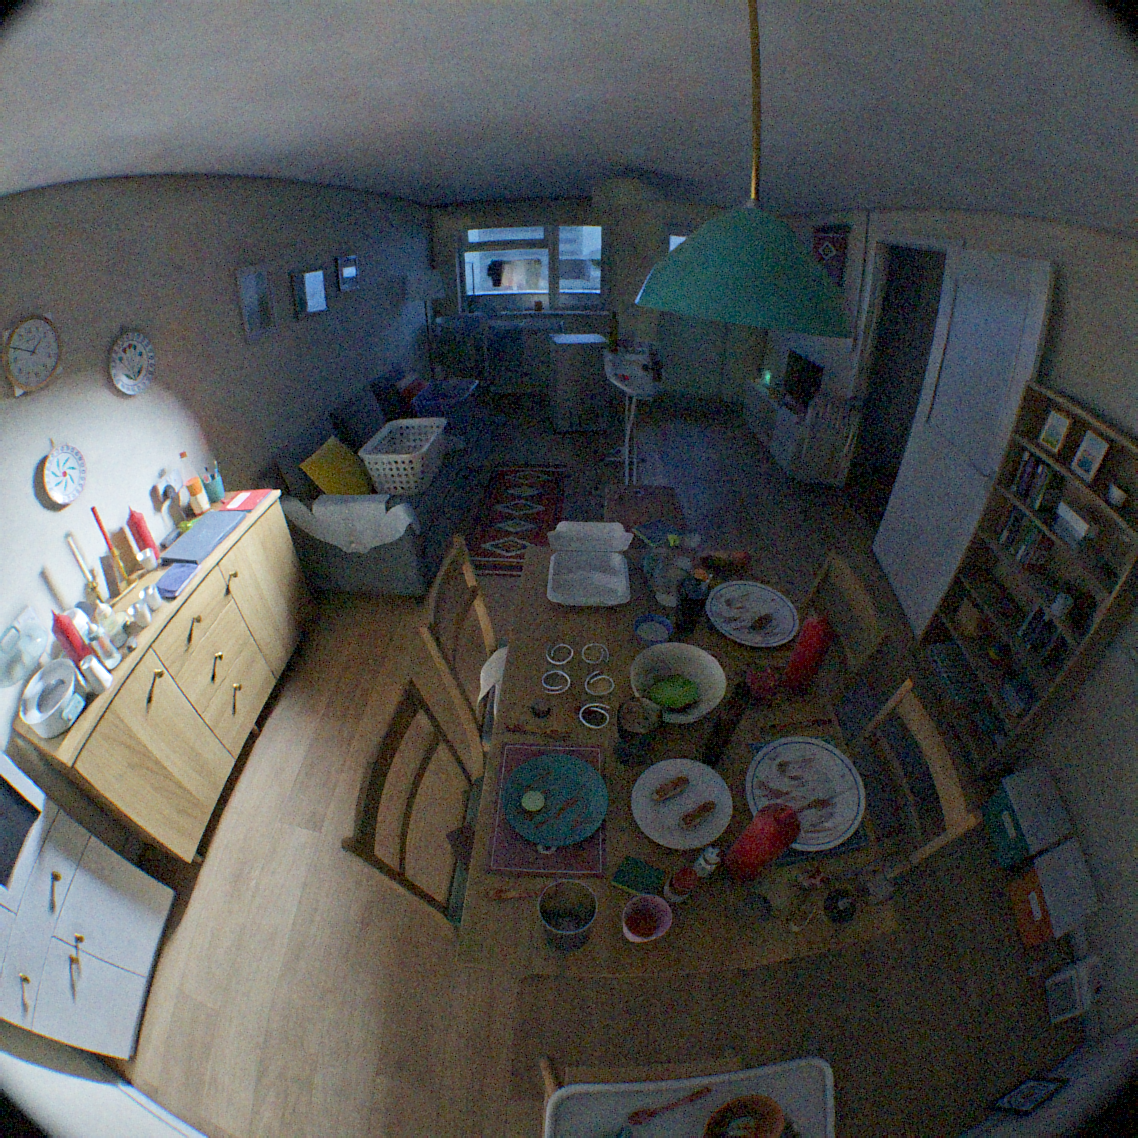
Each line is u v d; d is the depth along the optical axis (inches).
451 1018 36.20
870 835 28.43
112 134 20.11
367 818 27.89
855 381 120.97
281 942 40.49
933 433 82.08
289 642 75.69
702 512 126.25
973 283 59.67
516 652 46.16
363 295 122.95
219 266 62.09
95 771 30.84
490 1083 29.47
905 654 81.47
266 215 70.62
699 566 57.48
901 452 152.97
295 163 62.70
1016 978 25.52
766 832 23.57
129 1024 19.48
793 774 33.62
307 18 17.26
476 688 78.62
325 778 62.41
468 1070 30.68
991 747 56.84
